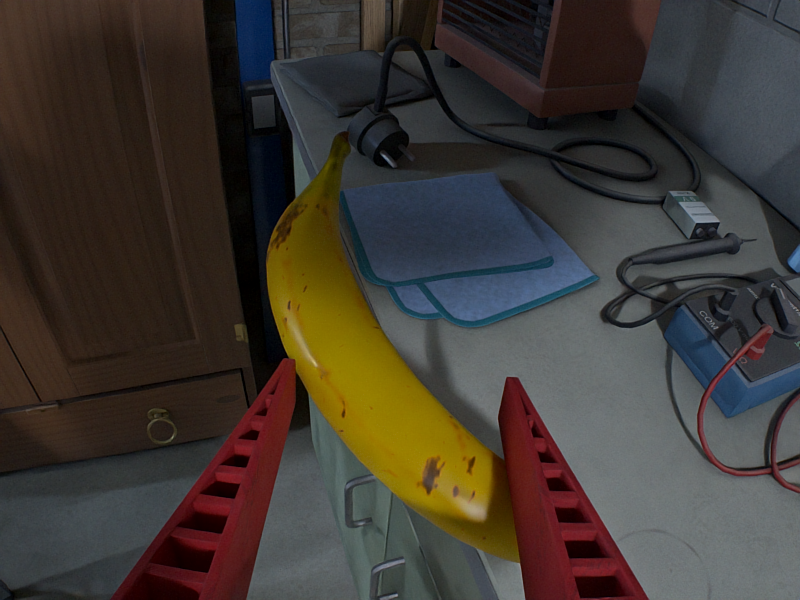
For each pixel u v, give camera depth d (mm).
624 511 260
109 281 821
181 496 1134
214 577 102
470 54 600
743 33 480
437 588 413
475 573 255
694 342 319
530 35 505
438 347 334
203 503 122
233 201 1437
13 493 1081
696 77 556
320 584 1022
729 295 307
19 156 650
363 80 595
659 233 435
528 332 347
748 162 515
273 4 1143
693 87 564
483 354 332
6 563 961
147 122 692
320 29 1215
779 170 479
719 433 295
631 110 614
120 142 690
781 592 223
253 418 154
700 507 261
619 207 459
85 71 615
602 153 528
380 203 431
